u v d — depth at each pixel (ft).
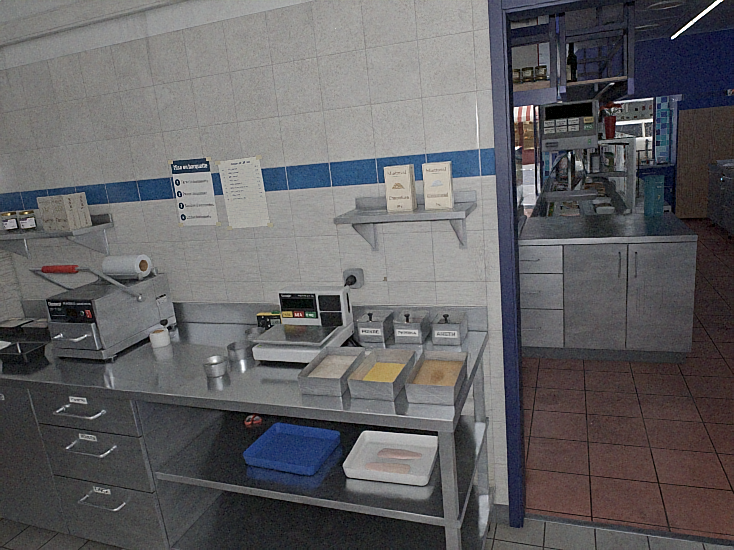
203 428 7.531
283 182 7.341
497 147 6.219
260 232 7.679
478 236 6.611
